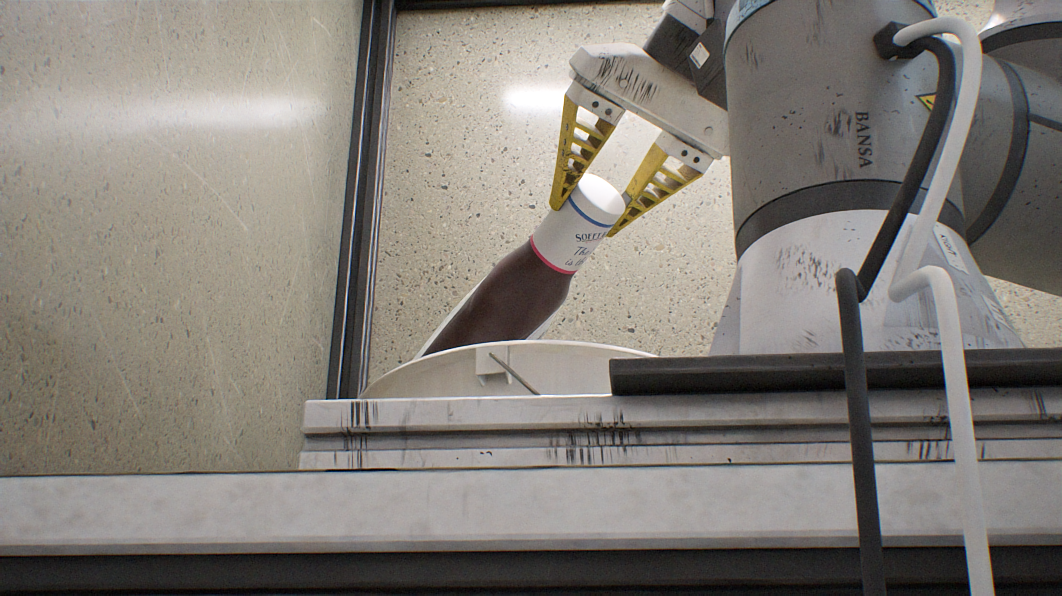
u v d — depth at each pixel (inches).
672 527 18.56
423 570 19.04
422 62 61.34
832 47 23.87
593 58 39.68
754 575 18.57
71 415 31.08
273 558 19.32
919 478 18.54
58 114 30.87
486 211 57.59
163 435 36.53
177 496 19.44
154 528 19.26
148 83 36.21
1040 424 19.42
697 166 42.05
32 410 29.23
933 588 18.53
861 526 16.05
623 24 61.21
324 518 19.09
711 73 37.13
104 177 33.25
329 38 55.41
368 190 57.21
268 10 47.16
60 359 30.61
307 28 52.12
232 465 42.02
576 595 18.96
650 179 41.88
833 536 18.37
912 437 19.52
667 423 19.77
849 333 17.11
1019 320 53.14
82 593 19.58
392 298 56.19
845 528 18.33
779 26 24.51
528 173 58.23
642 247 56.13
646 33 60.87
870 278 19.03
